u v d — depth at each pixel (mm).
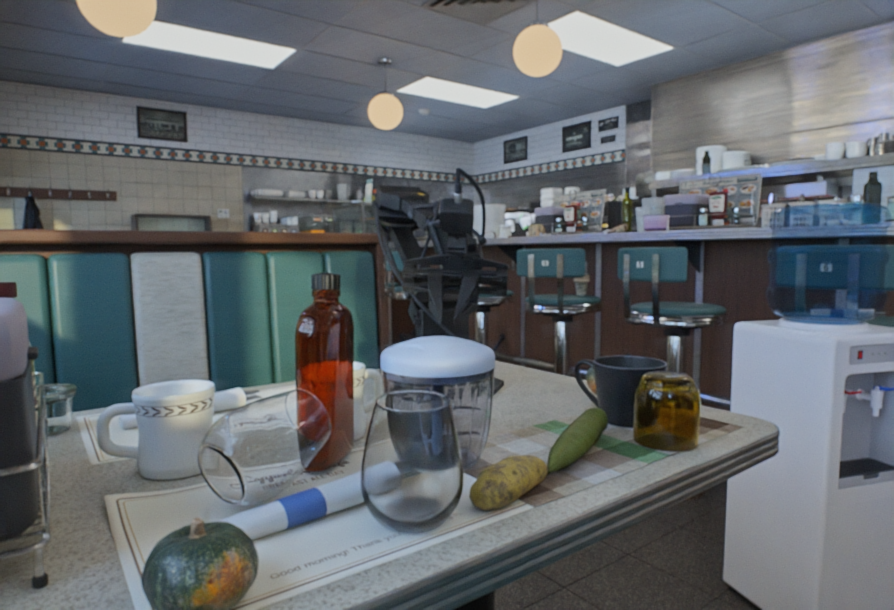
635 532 2001
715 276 2707
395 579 414
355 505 538
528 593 1646
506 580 462
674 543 1920
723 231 2390
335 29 4300
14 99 5407
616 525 547
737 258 2616
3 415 385
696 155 5452
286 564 434
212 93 5945
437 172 8426
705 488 643
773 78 4833
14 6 3775
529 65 3484
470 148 8758
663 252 2086
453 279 839
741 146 5101
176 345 1327
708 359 2763
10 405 387
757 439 719
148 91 5825
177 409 595
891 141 2520
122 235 1247
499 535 479
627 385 752
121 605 383
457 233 819
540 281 3639
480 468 627
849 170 2649
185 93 5909
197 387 663
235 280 1407
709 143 5337
